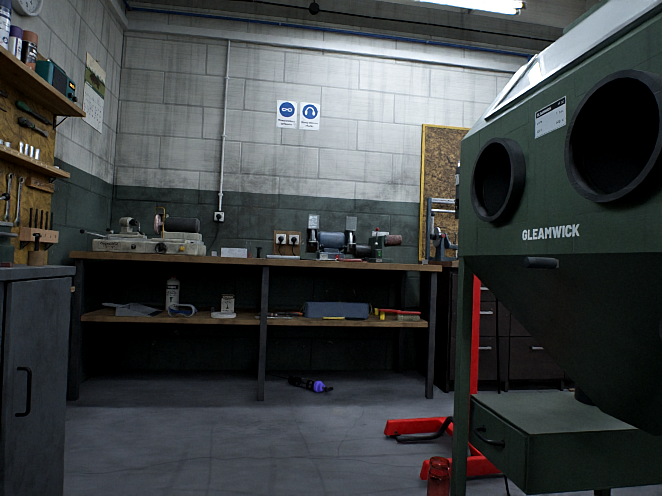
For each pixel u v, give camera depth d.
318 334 3.207
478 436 1.119
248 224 3.150
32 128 1.901
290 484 1.543
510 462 1.042
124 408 2.229
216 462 1.686
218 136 3.134
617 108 0.723
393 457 1.794
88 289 2.675
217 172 3.128
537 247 0.894
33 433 1.121
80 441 1.806
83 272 2.347
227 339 3.106
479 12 3.502
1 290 0.994
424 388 2.828
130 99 3.046
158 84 3.079
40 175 2.019
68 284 1.302
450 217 3.369
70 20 2.257
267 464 1.689
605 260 0.715
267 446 1.855
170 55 3.097
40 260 1.221
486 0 2.837
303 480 1.576
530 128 0.935
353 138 3.289
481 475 1.657
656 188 0.613
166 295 2.748
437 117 3.398
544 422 1.059
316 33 3.268
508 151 0.969
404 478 1.617
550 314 0.957
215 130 3.132
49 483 1.212
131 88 3.049
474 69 3.459
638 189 0.621
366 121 3.310
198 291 3.083
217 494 1.454
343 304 2.692
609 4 0.917
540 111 0.900
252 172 3.165
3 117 1.710
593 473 1.005
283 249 2.905
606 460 1.012
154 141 3.065
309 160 3.232
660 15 0.619
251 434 1.976
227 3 3.167
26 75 1.646
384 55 3.304
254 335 3.136
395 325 2.608
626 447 1.021
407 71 3.371
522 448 0.996
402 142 3.347
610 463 1.013
